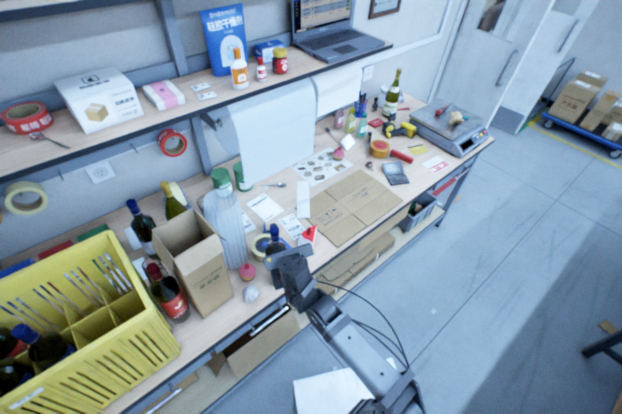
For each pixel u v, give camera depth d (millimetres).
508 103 3341
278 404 1644
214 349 1148
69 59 995
